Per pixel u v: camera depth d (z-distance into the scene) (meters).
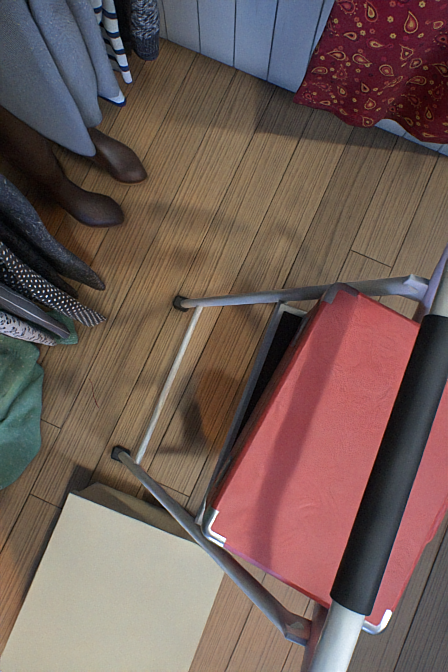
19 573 1.145
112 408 1.198
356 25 0.631
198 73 1.321
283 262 1.250
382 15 0.604
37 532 1.158
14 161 1.028
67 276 1.106
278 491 0.543
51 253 0.838
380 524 0.324
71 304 0.929
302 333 0.605
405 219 1.266
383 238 1.259
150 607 0.944
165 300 1.235
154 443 1.187
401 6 0.584
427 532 0.537
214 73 1.321
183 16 1.222
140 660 0.932
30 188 1.275
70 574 0.952
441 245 1.257
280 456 0.548
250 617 1.134
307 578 0.530
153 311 1.231
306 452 0.548
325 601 0.527
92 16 0.546
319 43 0.688
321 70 0.729
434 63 0.673
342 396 0.557
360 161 1.288
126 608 0.944
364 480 0.545
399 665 1.121
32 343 1.199
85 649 0.934
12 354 1.150
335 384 0.559
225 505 0.540
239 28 1.180
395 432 0.336
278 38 1.157
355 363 0.562
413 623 1.133
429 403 0.334
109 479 1.175
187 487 1.173
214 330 1.225
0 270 0.813
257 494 0.542
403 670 1.120
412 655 1.124
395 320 0.569
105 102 1.308
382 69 0.678
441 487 0.544
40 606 0.944
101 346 1.221
